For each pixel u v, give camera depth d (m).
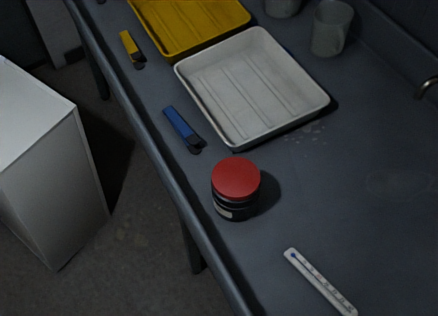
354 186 1.111
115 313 1.902
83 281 2.010
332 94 1.253
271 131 1.177
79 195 1.837
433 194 1.054
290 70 1.284
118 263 2.008
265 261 1.079
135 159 2.254
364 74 1.257
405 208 1.055
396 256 1.010
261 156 1.217
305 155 1.185
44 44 2.555
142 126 1.223
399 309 0.958
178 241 1.986
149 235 2.035
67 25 2.507
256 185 1.035
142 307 1.885
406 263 0.998
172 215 2.054
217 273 1.027
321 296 1.010
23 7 2.406
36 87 1.623
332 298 0.995
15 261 2.148
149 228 2.052
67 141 1.600
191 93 1.302
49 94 1.590
